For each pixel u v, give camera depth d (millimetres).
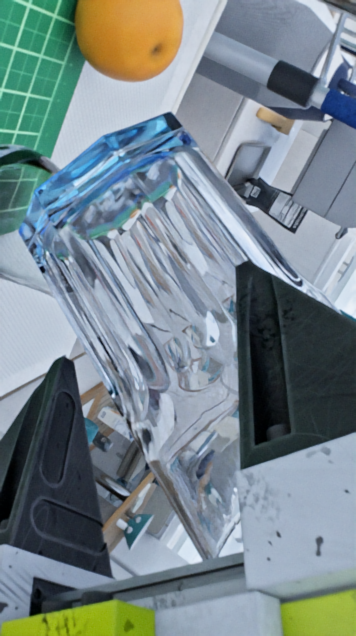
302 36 859
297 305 117
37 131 369
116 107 445
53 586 131
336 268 3858
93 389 2246
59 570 134
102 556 148
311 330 110
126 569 4279
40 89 347
